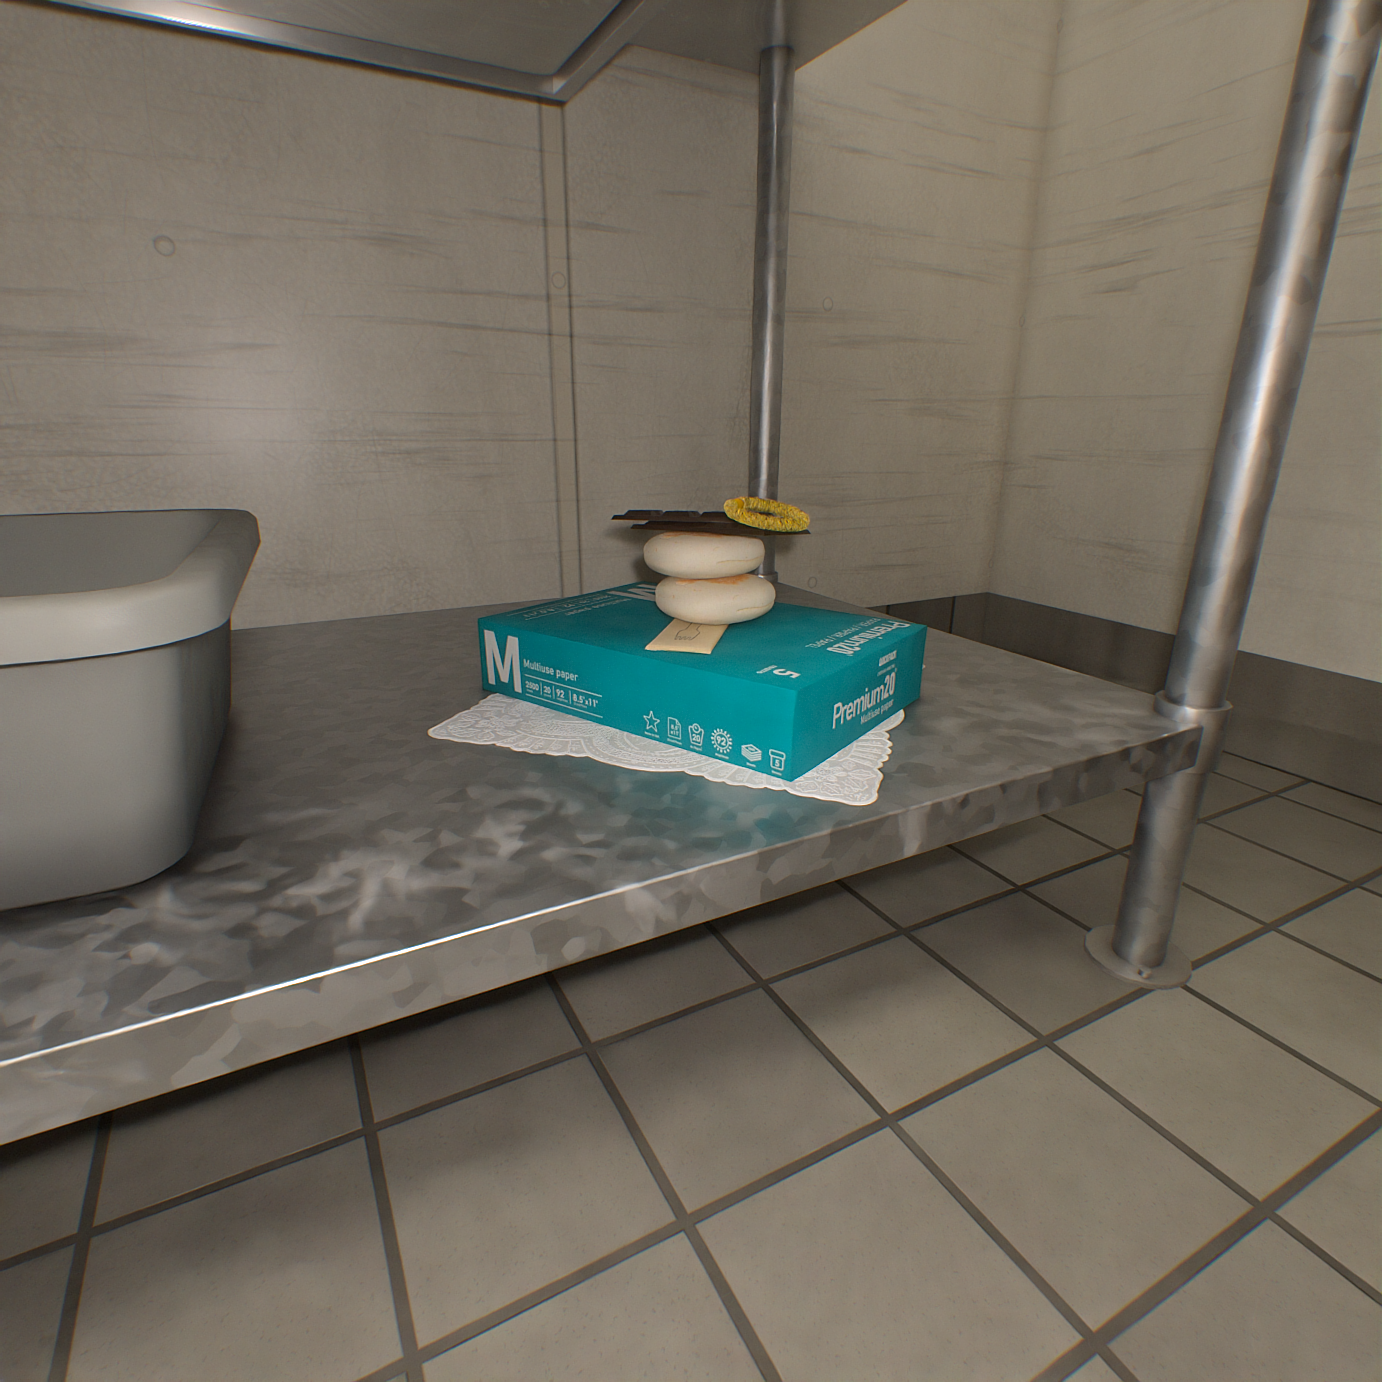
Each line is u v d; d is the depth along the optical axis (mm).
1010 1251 451
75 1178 491
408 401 924
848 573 1306
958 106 1154
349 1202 477
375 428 916
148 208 768
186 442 836
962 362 1292
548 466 1023
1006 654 784
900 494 1310
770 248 989
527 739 567
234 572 415
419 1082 564
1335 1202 480
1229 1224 467
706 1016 628
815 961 693
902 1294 428
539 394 992
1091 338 1224
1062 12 1189
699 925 742
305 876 396
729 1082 565
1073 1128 530
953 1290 431
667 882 400
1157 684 1211
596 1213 471
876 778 508
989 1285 433
